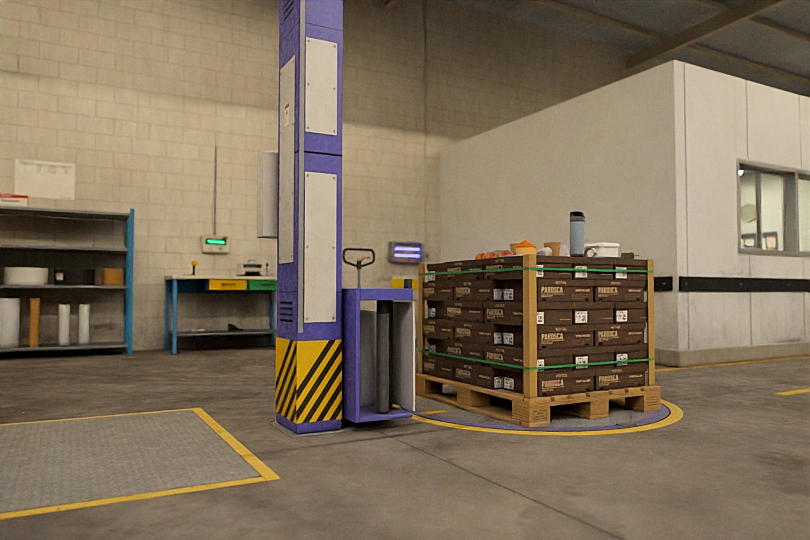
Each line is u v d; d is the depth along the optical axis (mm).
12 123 6891
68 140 7156
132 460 2524
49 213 6717
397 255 9098
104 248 6767
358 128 8960
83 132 7234
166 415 3458
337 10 3161
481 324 3567
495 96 10183
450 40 9783
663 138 5997
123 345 6830
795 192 6838
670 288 5868
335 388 3095
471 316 3666
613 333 3496
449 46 9771
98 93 7323
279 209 3276
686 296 5888
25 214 6800
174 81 7745
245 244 8118
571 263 3359
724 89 6272
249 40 8223
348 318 3096
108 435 2967
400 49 9338
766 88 6630
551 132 7404
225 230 7998
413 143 9399
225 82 8053
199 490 2155
